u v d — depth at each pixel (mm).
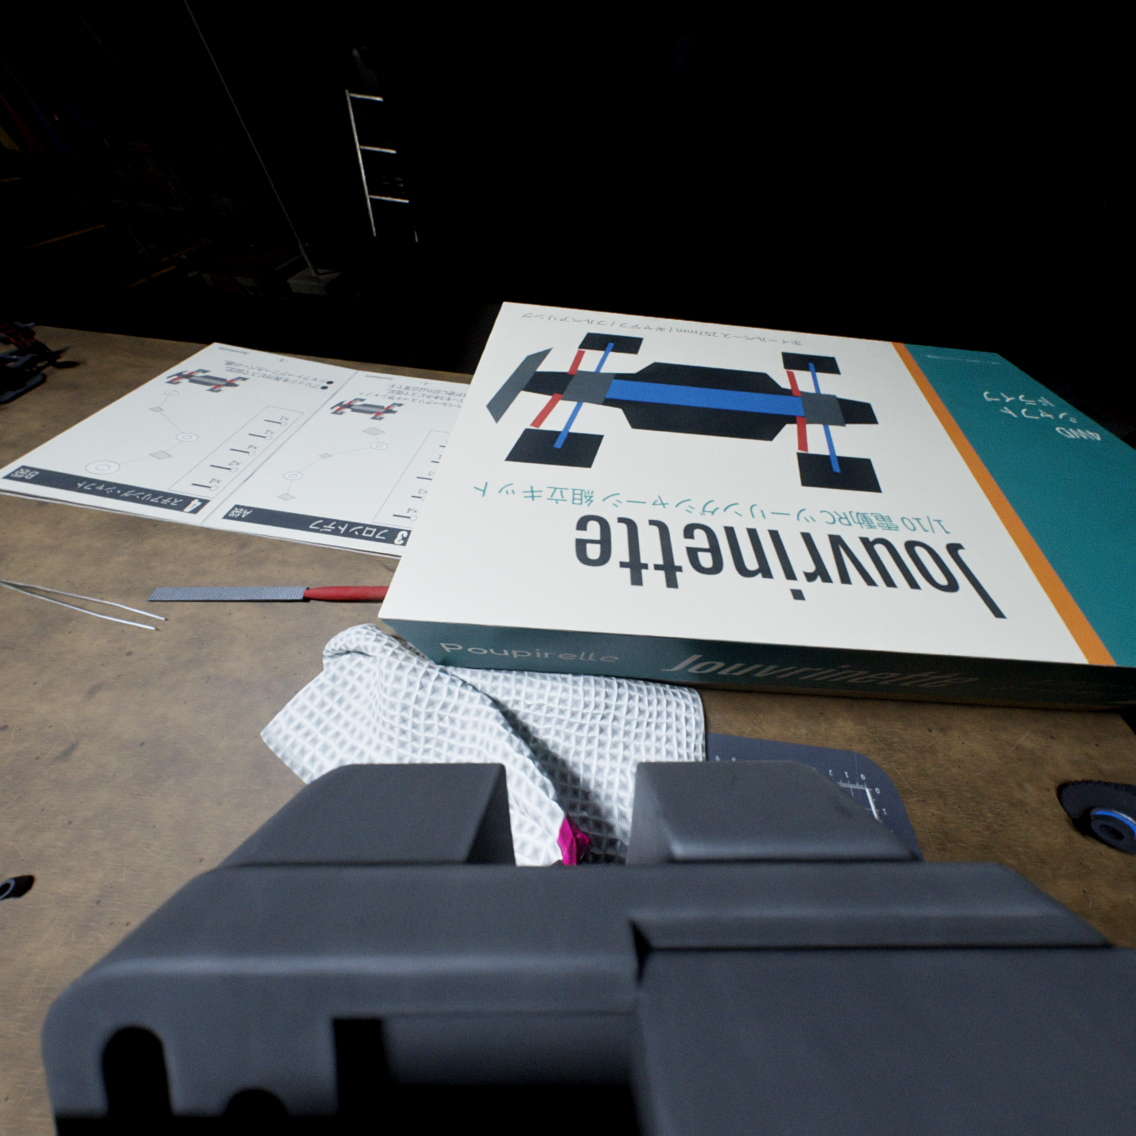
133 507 248
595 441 172
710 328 263
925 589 134
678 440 178
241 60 1600
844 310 2372
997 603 133
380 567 240
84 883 143
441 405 347
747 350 246
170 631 204
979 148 1596
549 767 163
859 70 3202
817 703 209
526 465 158
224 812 159
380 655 157
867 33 3146
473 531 133
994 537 154
